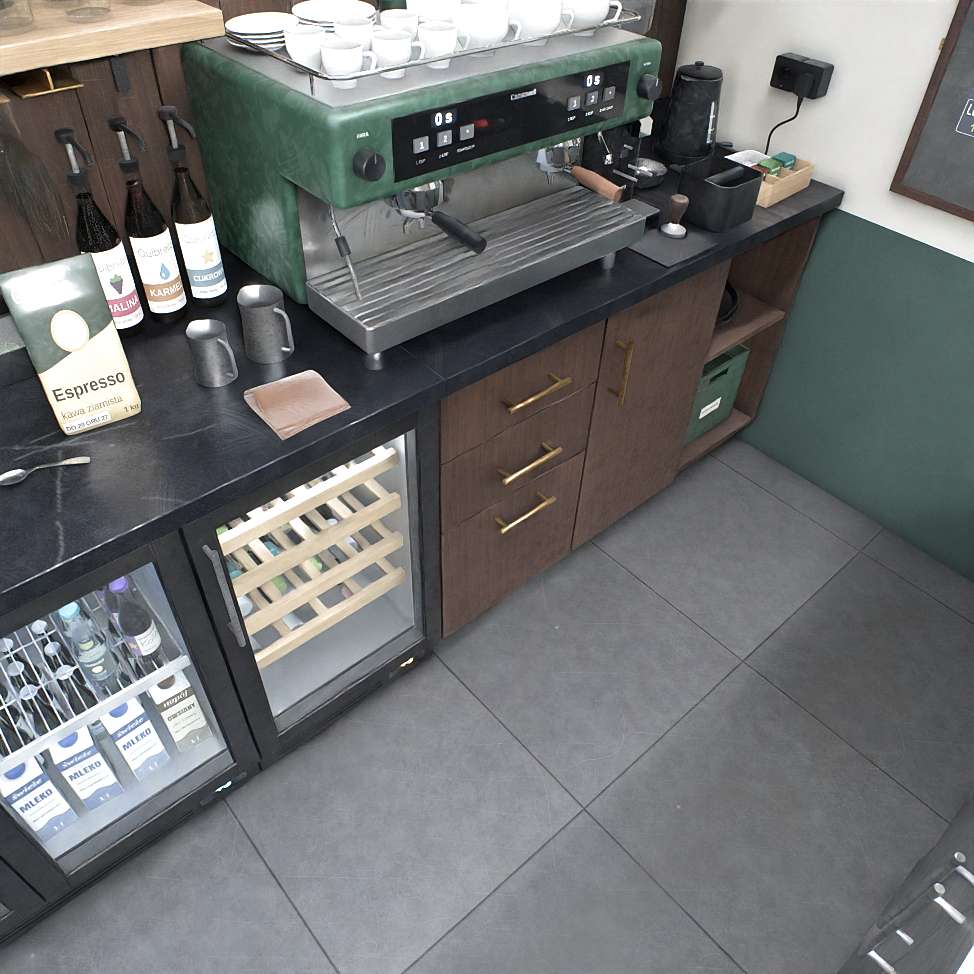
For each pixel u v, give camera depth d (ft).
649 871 5.371
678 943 5.040
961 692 6.481
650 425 6.727
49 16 3.510
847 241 6.850
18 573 3.354
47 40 3.243
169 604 4.088
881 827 5.631
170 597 4.053
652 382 6.324
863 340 7.151
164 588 4.000
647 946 5.023
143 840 5.229
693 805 5.723
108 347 3.831
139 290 5.026
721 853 5.473
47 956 4.851
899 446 7.343
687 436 7.970
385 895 5.206
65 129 3.911
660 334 5.986
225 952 4.917
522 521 6.130
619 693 6.394
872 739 6.147
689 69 6.622
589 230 5.058
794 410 8.079
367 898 5.188
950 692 6.479
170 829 5.374
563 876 5.332
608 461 6.563
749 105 6.974
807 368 7.739
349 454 4.374
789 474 8.408
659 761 5.970
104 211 4.641
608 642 6.757
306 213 4.231
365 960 4.915
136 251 4.447
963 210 5.959
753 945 5.040
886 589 7.278
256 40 4.097
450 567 5.777
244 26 4.162
